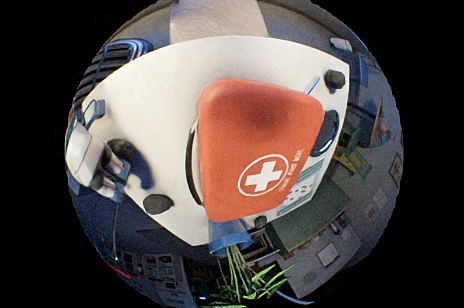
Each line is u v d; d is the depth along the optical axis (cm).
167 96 15.1
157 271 180.0
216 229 29.4
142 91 13.2
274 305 184.9
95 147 6.8
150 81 13.0
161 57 11.7
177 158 20.9
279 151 15.9
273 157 16.2
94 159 6.6
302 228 172.5
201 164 14.6
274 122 13.1
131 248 187.9
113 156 10.0
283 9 48.6
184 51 12.3
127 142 14.8
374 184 121.5
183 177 23.6
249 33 32.9
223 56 14.3
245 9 25.2
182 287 174.3
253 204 21.8
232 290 18.9
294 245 151.6
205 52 13.3
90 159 6.0
